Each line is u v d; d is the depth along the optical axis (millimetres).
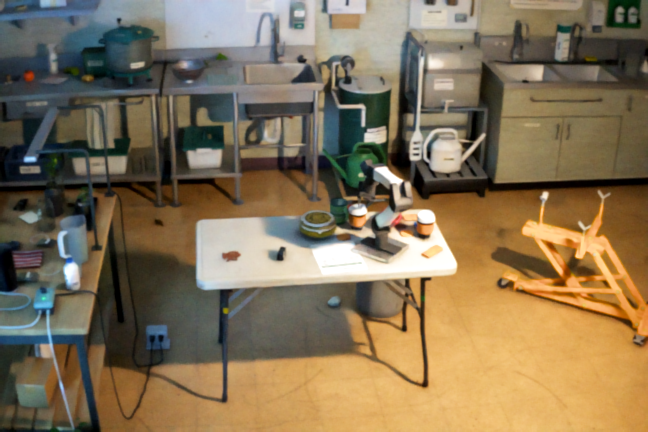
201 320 4774
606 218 6090
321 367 4420
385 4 6289
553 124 6201
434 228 4292
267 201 6192
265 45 6281
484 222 5987
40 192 6204
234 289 5091
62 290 3522
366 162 4040
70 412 3612
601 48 6672
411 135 6775
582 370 4417
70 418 3404
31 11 5671
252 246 4069
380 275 3898
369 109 6130
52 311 3334
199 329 4691
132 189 6304
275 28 6176
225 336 4043
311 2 6195
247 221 4301
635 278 5309
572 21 6561
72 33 6006
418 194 6373
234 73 6029
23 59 6009
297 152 6690
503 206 6228
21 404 3610
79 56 6075
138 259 5365
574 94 6122
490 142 6399
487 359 4513
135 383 4214
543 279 5079
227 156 6312
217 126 6385
